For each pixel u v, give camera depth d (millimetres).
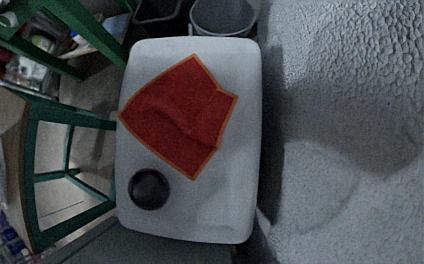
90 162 736
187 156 361
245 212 351
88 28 331
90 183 727
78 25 297
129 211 352
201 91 371
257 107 369
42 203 710
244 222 349
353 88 162
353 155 159
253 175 358
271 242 394
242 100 369
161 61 380
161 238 522
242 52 379
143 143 364
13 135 151
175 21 523
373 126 128
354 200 143
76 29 311
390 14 69
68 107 568
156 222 350
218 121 366
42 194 716
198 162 360
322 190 220
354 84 159
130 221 348
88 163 735
